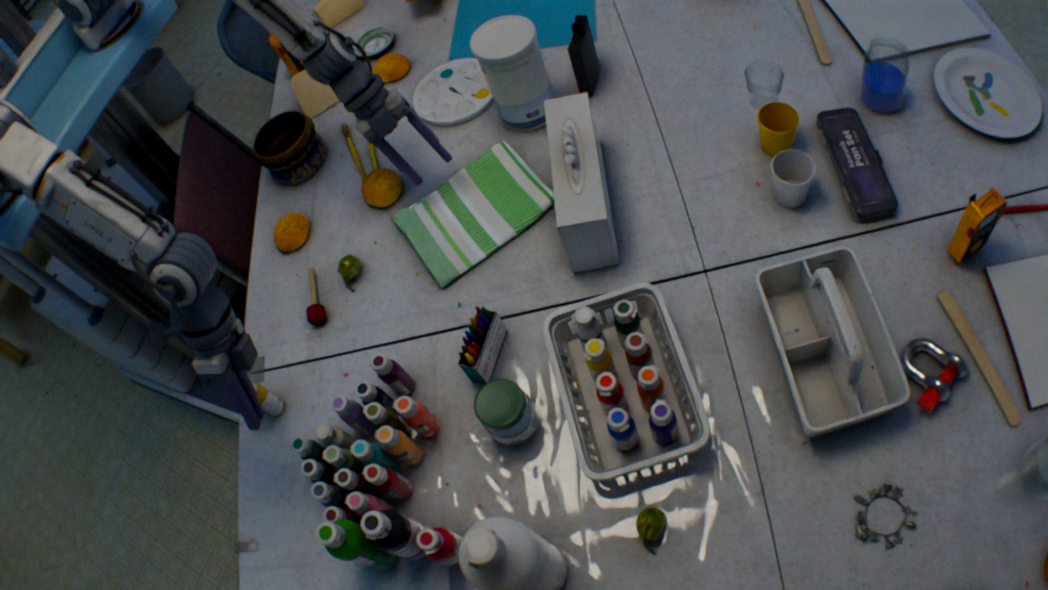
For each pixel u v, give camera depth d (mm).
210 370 769
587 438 906
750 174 1076
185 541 1795
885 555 754
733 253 1017
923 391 841
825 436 853
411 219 1178
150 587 1744
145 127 1367
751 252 1010
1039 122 979
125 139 1321
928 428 815
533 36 1079
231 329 780
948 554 728
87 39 1027
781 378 908
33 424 2171
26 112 1020
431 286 1121
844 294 934
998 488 744
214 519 1810
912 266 930
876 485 801
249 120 2621
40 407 2201
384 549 803
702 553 824
